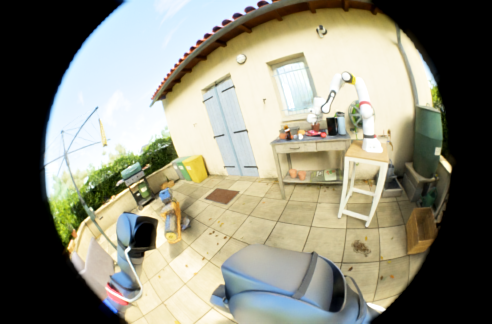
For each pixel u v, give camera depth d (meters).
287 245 1.071
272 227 1.363
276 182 2.267
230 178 2.930
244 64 1.718
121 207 2.193
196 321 0.345
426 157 0.348
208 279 0.835
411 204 0.552
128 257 0.111
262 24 1.185
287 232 1.229
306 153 1.886
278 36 1.221
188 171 3.144
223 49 1.723
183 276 0.854
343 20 0.550
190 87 2.535
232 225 1.553
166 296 0.555
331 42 0.908
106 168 2.176
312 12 0.697
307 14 0.774
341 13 0.468
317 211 1.354
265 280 0.053
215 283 0.789
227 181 2.828
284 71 1.556
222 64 1.894
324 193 1.594
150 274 0.791
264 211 1.664
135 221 0.145
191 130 3.152
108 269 0.357
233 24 1.013
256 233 1.339
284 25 1.064
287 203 1.681
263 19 1.058
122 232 0.125
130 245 0.121
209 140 2.927
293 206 1.587
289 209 1.560
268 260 0.075
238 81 1.924
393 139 0.966
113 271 0.416
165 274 0.844
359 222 0.923
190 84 2.494
